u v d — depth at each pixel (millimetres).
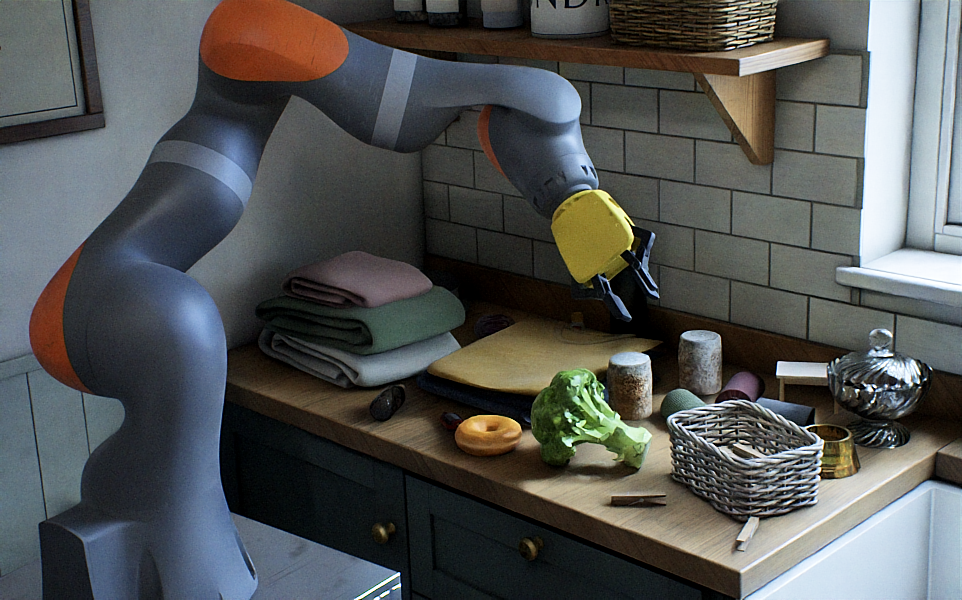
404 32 2509
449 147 2832
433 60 1936
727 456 1863
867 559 1954
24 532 2399
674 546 1820
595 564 1966
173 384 1683
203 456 1757
